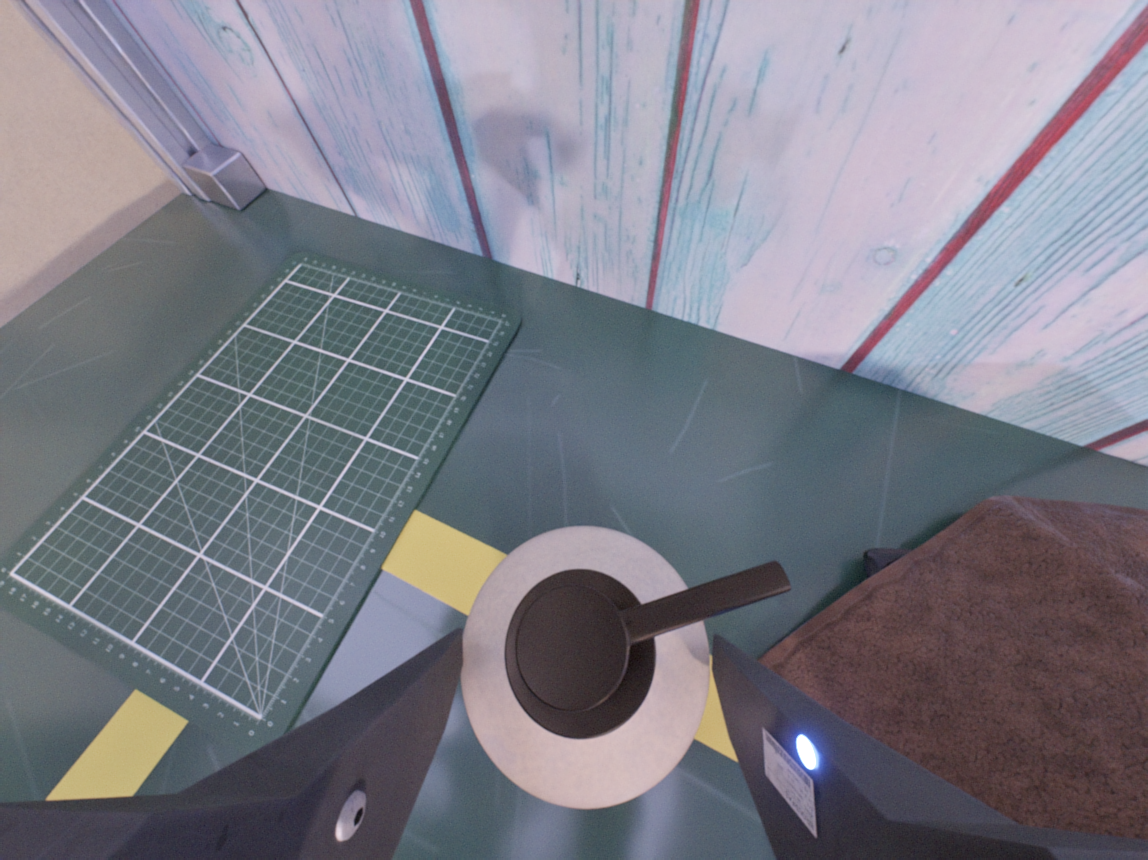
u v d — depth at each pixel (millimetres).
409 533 259
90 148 602
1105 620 182
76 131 585
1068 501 237
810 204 218
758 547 245
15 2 301
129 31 332
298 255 374
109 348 339
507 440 284
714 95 198
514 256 349
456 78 247
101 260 389
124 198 651
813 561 240
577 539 127
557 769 100
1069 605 190
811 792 70
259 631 235
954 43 154
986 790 170
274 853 55
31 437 304
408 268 364
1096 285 194
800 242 237
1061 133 160
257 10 268
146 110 358
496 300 342
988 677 187
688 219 255
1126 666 171
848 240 225
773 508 255
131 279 375
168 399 310
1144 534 217
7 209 558
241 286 364
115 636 237
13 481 289
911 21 154
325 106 307
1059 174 169
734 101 197
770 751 81
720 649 105
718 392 293
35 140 557
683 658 109
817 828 69
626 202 264
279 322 339
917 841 51
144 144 383
